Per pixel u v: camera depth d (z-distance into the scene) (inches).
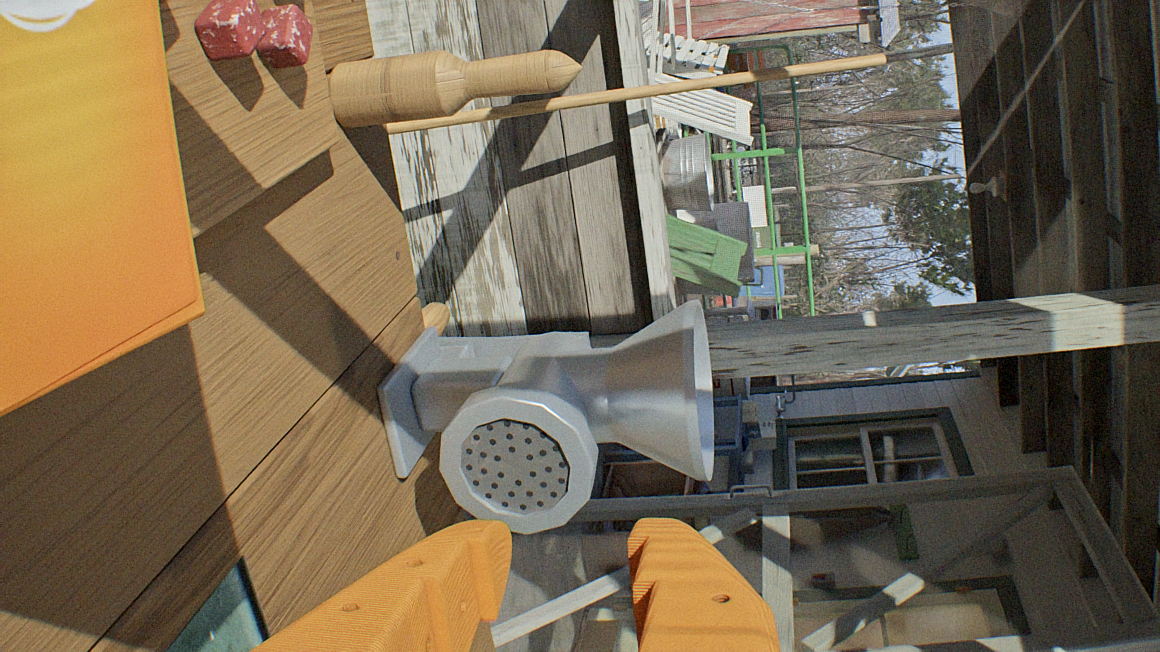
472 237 79.90
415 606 3.63
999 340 74.10
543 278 79.99
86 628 13.32
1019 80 193.82
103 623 13.73
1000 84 194.55
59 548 13.08
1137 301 72.21
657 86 70.11
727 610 3.40
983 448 222.51
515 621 103.06
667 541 3.98
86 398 14.22
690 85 70.26
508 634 101.28
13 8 4.78
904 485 120.90
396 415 25.51
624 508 124.83
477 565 4.15
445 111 24.07
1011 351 74.20
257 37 17.45
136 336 5.66
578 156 77.01
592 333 80.77
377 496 24.52
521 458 23.01
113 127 5.61
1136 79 122.33
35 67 4.94
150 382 15.93
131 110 5.80
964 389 253.06
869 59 71.46
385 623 3.41
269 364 20.03
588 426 25.24
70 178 5.18
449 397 26.47
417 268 81.22
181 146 16.33
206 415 17.49
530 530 23.37
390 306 26.77
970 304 76.83
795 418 250.15
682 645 3.20
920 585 99.85
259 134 19.08
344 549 22.32
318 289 22.63
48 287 4.91
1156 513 137.36
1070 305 73.57
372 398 24.95
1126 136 124.36
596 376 25.31
